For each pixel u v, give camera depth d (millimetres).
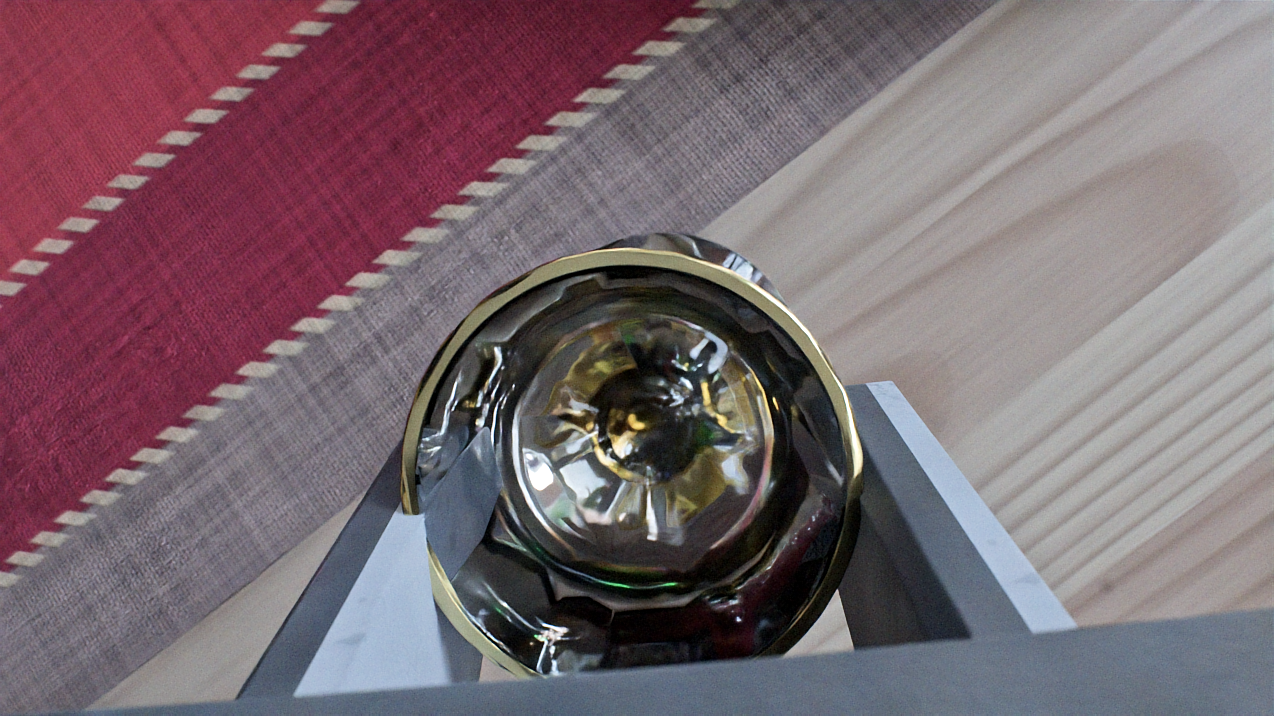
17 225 272
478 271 248
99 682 254
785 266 238
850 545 84
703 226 240
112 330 264
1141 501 220
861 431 93
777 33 242
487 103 253
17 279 270
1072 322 226
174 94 267
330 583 76
